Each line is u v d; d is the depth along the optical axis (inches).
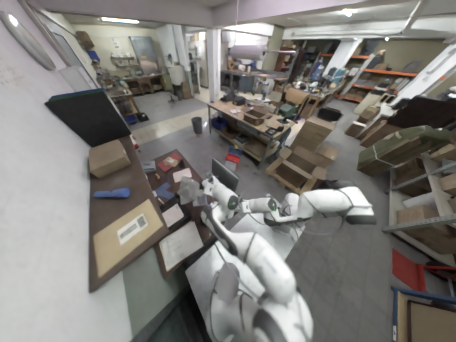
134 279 19.28
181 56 180.33
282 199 73.13
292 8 69.07
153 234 16.31
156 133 128.29
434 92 158.83
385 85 146.20
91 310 11.46
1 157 11.45
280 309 10.67
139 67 219.49
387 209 67.60
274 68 231.64
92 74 100.37
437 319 32.21
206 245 54.37
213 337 15.31
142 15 85.12
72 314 10.02
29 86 20.44
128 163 25.71
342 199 17.57
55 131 21.01
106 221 17.39
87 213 18.02
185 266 49.48
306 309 11.25
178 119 153.22
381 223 61.90
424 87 119.14
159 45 219.37
